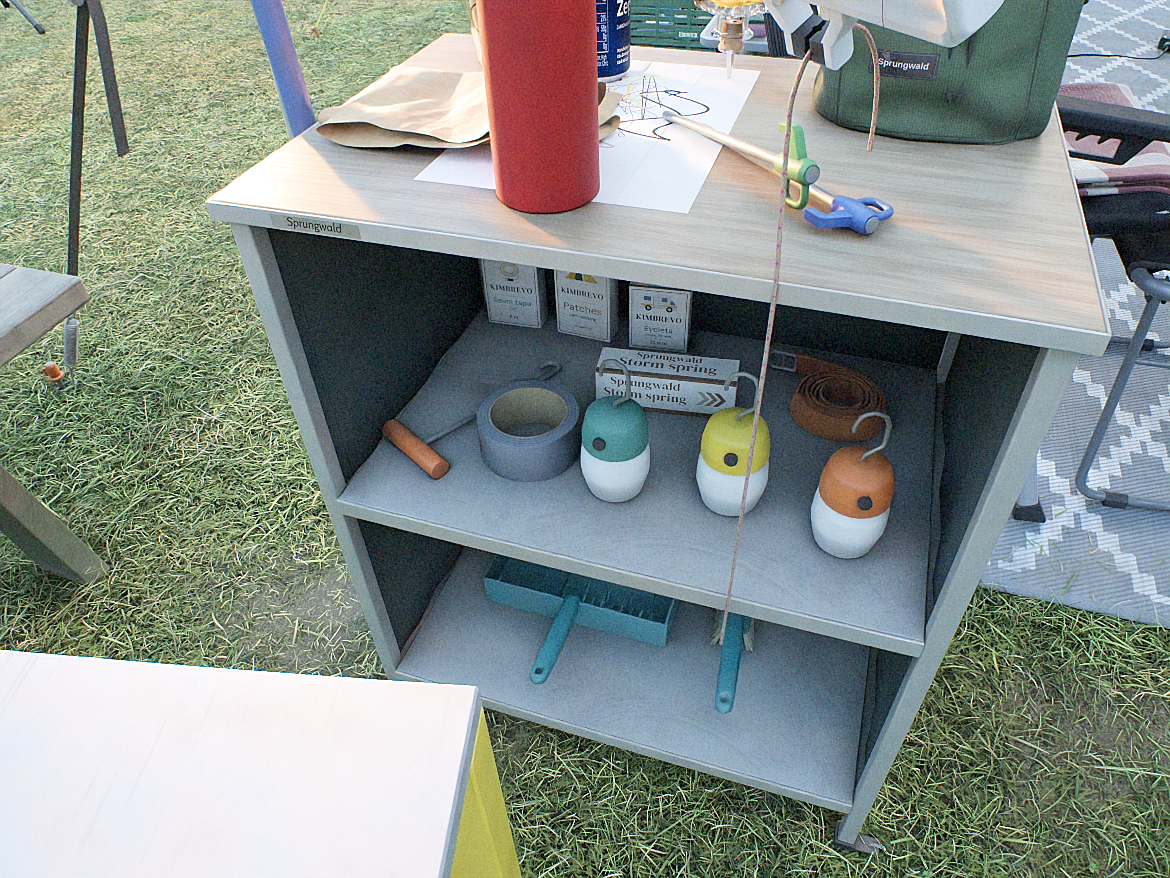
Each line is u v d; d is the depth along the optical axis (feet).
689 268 1.699
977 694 3.604
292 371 2.365
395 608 3.372
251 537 4.429
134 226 7.153
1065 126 2.974
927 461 2.743
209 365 5.590
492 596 3.601
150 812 1.089
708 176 2.006
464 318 3.421
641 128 2.233
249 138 8.505
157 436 5.066
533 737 3.536
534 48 1.640
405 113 2.200
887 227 1.798
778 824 3.171
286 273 2.285
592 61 1.728
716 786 3.349
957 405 2.759
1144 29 10.429
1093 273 1.646
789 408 2.954
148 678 1.244
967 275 1.647
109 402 5.332
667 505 2.638
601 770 3.361
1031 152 2.069
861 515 2.290
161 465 4.870
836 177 1.984
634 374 2.876
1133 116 2.906
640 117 2.291
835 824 3.214
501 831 1.457
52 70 10.482
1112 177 3.485
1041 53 1.971
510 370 3.180
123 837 1.064
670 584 2.414
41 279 3.702
